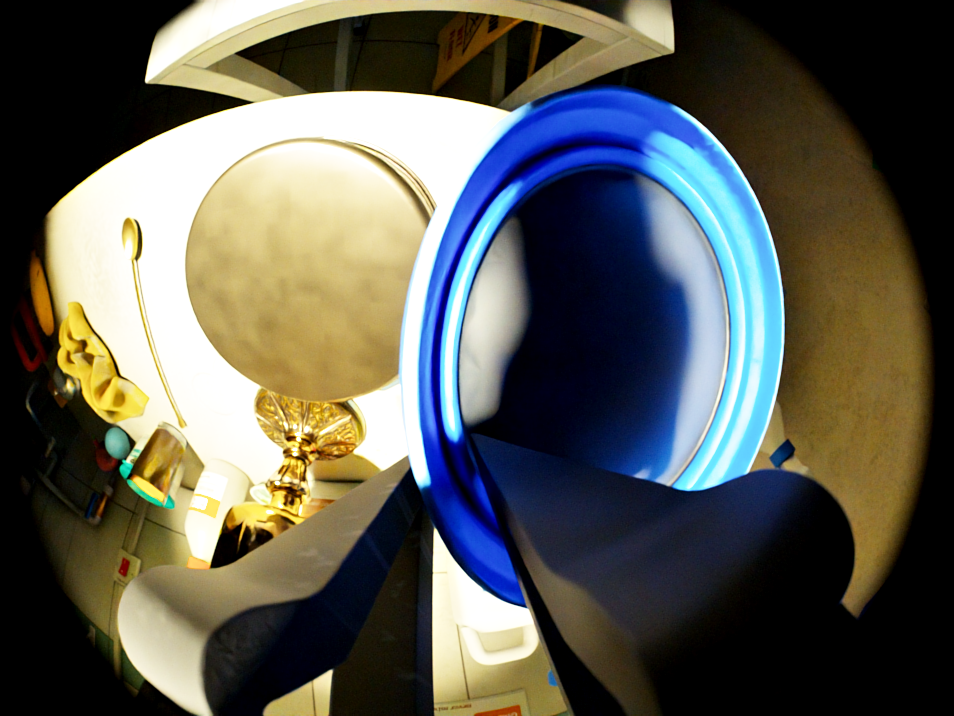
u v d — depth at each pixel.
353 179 0.079
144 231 0.112
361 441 0.308
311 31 0.324
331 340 0.121
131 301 0.144
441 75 0.514
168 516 0.311
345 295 0.109
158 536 0.267
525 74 0.578
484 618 0.267
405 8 0.084
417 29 0.418
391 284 0.109
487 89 0.618
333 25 0.332
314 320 0.113
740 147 0.264
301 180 0.074
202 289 0.089
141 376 0.201
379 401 0.286
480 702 0.240
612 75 0.551
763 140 0.201
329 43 0.388
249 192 0.071
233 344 0.111
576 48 0.156
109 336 0.151
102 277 0.109
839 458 0.151
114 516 0.218
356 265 0.101
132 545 0.206
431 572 0.053
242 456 0.322
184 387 0.228
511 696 0.252
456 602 0.311
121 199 0.078
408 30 0.416
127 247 0.108
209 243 0.077
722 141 0.301
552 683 0.222
